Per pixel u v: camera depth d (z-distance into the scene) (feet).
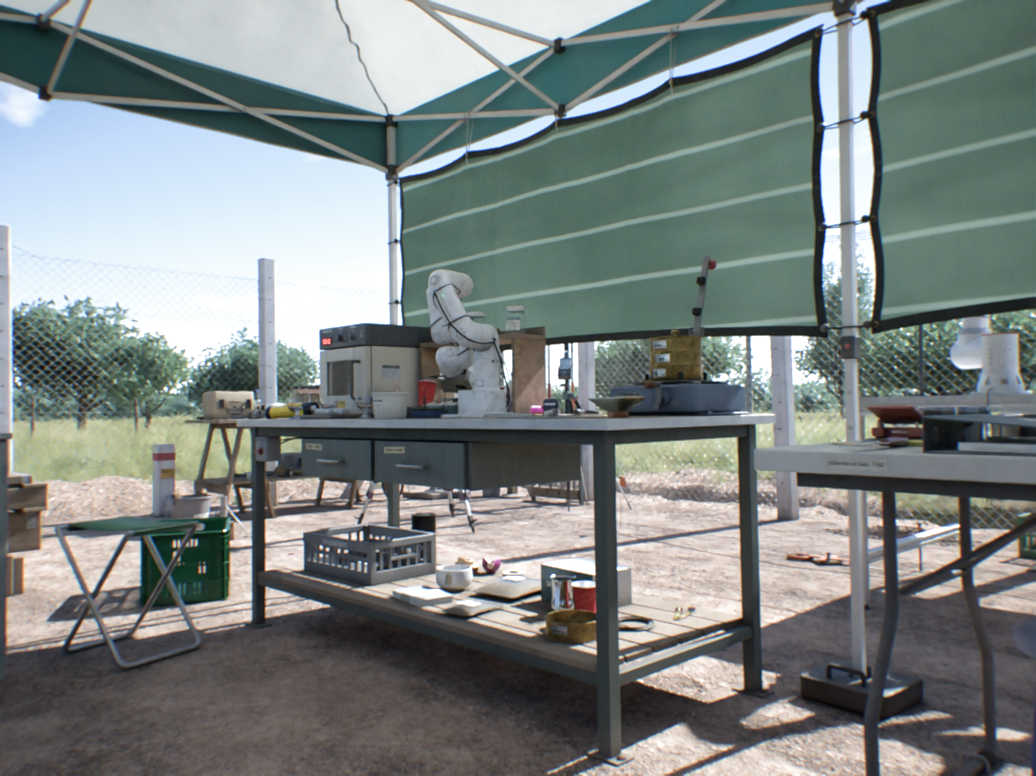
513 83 11.231
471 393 8.497
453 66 11.739
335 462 9.093
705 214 8.963
